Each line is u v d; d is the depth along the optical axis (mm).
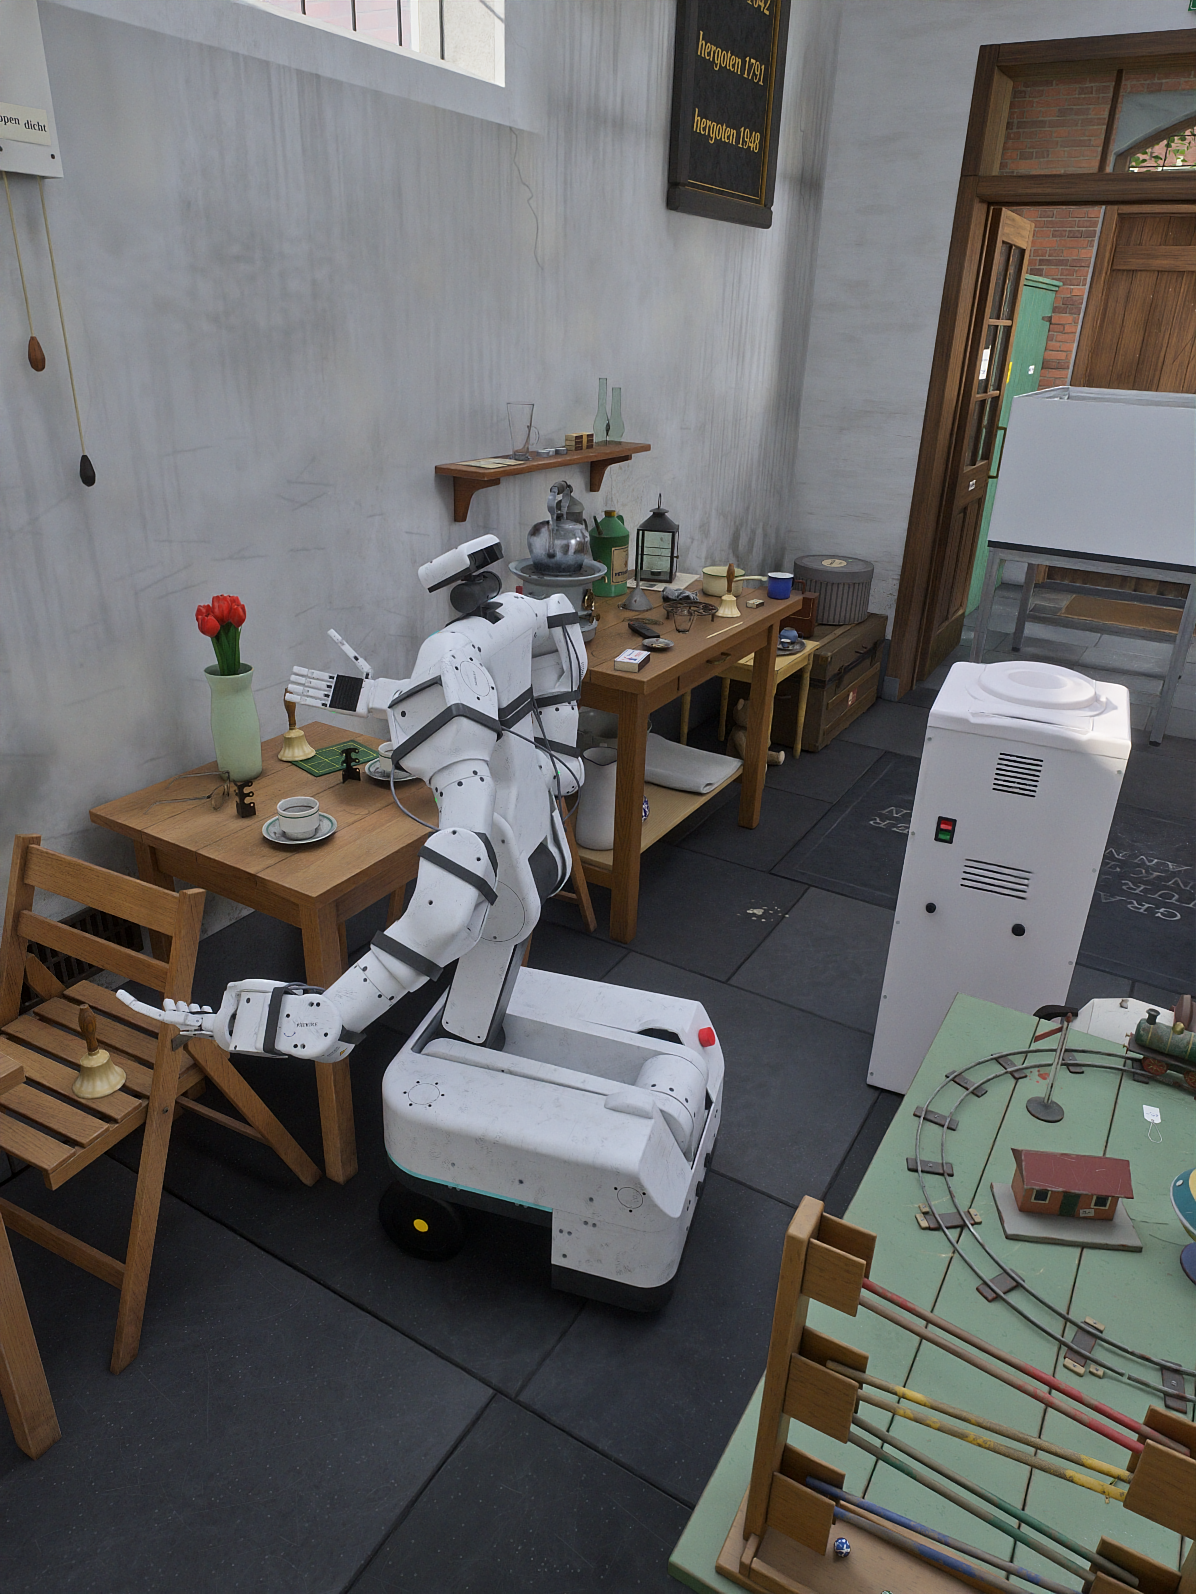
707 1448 1739
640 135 3280
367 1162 2290
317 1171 2228
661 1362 1879
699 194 3575
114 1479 1660
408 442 2716
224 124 2059
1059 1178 1363
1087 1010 1975
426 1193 1958
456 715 1474
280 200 2211
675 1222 1855
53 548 1966
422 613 2927
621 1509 1646
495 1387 1828
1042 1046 1736
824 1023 2800
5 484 1862
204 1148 2310
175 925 1736
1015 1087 1641
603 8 2976
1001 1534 1033
